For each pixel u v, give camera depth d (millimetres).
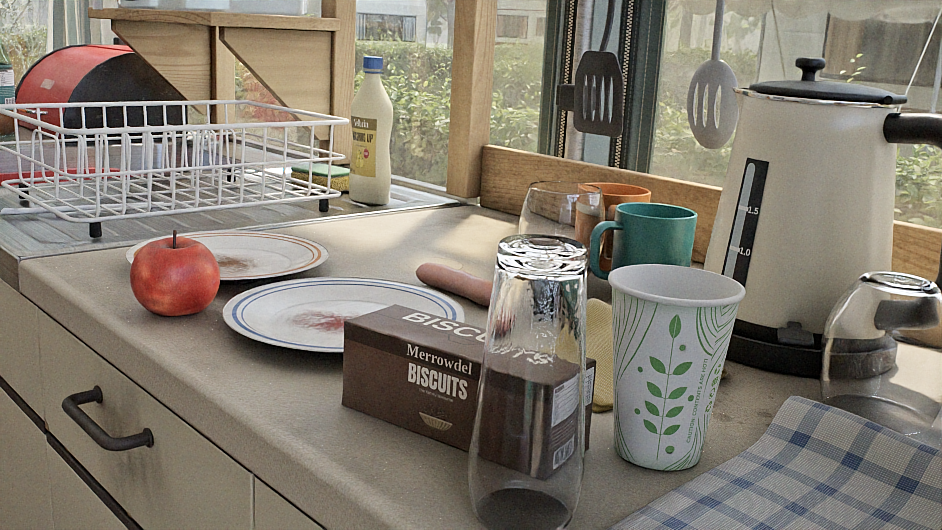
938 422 627
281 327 736
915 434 606
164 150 1289
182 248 749
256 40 1390
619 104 1058
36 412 983
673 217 913
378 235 1096
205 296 757
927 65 5488
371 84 1256
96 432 737
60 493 956
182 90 1769
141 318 753
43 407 963
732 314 514
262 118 6152
